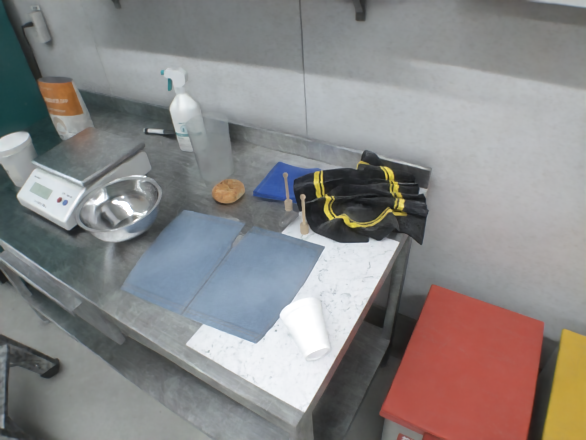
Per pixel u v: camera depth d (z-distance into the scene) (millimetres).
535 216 959
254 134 1242
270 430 1220
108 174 1049
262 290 811
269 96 1188
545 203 925
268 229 958
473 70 837
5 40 1592
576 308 1045
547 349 1191
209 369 691
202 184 1123
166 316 785
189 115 1175
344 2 897
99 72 1572
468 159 970
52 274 897
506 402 862
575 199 877
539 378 1072
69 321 1601
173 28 1221
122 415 1488
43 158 1095
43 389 1586
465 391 893
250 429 1227
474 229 1082
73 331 1561
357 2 854
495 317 1036
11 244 991
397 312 1341
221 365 694
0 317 1896
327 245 898
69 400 1545
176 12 1175
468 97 879
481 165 960
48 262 929
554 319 1109
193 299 810
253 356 702
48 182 1055
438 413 862
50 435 1435
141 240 963
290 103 1162
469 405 867
